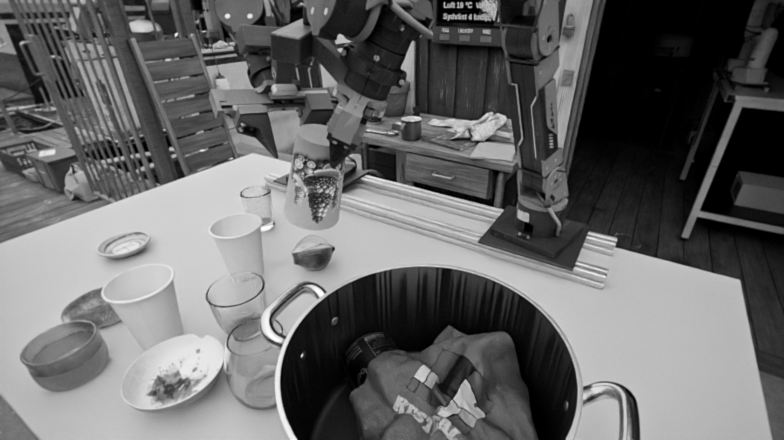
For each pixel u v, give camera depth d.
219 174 1.194
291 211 0.536
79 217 0.959
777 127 3.750
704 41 4.080
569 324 0.646
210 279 0.748
